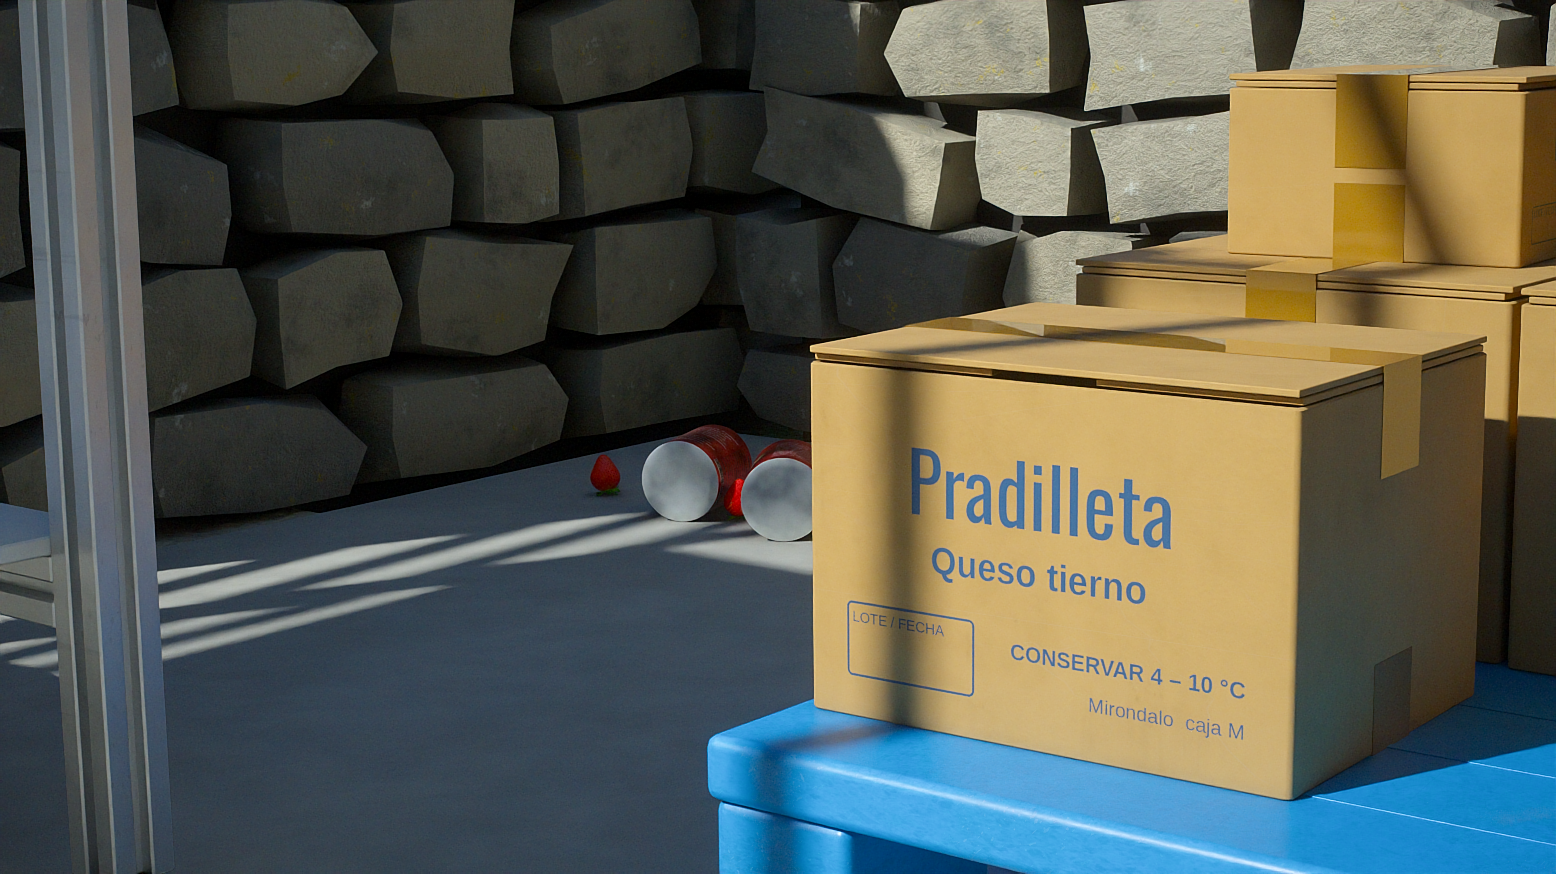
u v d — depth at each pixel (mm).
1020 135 2939
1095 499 1290
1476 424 1394
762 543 2564
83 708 1517
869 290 3089
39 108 1453
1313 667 1251
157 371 2581
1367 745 1314
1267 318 1557
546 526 2661
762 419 3570
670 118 3192
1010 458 1319
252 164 2714
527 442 3035
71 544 1499
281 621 2261
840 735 1371
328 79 2749
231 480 2682
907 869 1376
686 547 2550
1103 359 1321
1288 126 1625
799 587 2369
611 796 1749
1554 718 1381
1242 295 1566
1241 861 1174
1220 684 1260
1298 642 1234
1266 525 1232
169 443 2605
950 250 3028
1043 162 2925
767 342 3397
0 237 2438
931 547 1358
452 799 1747
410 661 2117
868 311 3102
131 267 1480
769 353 3216
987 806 1262
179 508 2636
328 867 1610
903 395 1355
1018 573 1326
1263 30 2750
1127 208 2864
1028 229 3010
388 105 2952
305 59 2718
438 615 2277
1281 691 1240
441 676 2069
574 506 2765
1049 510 1308
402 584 2401
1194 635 1266
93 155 1451
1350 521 1270
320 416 2789
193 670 2096
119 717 1505
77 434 1473
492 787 1773
